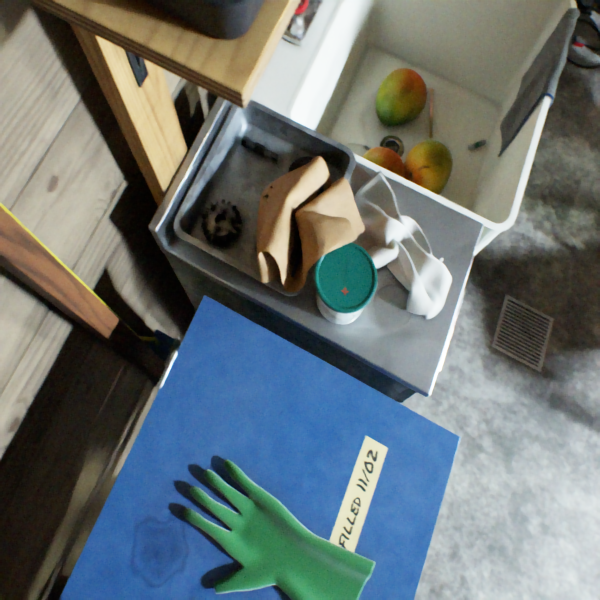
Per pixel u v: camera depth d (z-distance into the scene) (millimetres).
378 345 837
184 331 1476
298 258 851
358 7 1212
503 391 1710
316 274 775
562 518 1596
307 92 1051
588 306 1808
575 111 2055
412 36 1359
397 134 1366
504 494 1613
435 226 904
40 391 844
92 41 551
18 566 1000
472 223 907
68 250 775
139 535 702
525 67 1269
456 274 878
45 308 772
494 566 1550
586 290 1826
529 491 1618
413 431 754
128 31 413
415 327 847
